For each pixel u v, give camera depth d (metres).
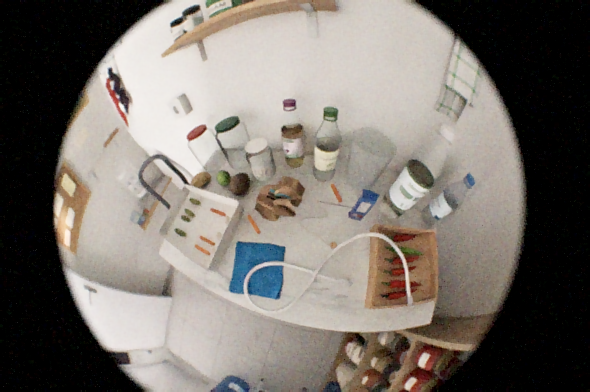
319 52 0.198
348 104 0.297
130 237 0.680
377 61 0.171
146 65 0.164
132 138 0.574
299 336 0.838
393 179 0.409
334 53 0.191
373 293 0.236
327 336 0.814
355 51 0.170
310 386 0.534
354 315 0.244
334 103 0.307
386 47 0.130
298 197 0.349
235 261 0.329
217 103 0.368
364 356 0.387
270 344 0.810
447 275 0.365
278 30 0.159
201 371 0.564
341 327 0.234
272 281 0.300
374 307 0.220
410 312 0.213
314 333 0.841
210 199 0.432
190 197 0.447
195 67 0.241
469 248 0.267
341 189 0.408
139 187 0.694
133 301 0.508
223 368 0.638
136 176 0.650
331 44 0.172
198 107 0.384
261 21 0.136
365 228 0.344
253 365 0.689
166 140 0.576
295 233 0.358
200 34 0.116
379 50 0.145
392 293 0.236
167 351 0.611
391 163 0.407
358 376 0.314
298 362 0.703
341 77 0.240
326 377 0.581
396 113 0.262
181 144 0.591
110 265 0.424
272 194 0.388
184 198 0.437
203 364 0.628
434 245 0.259
